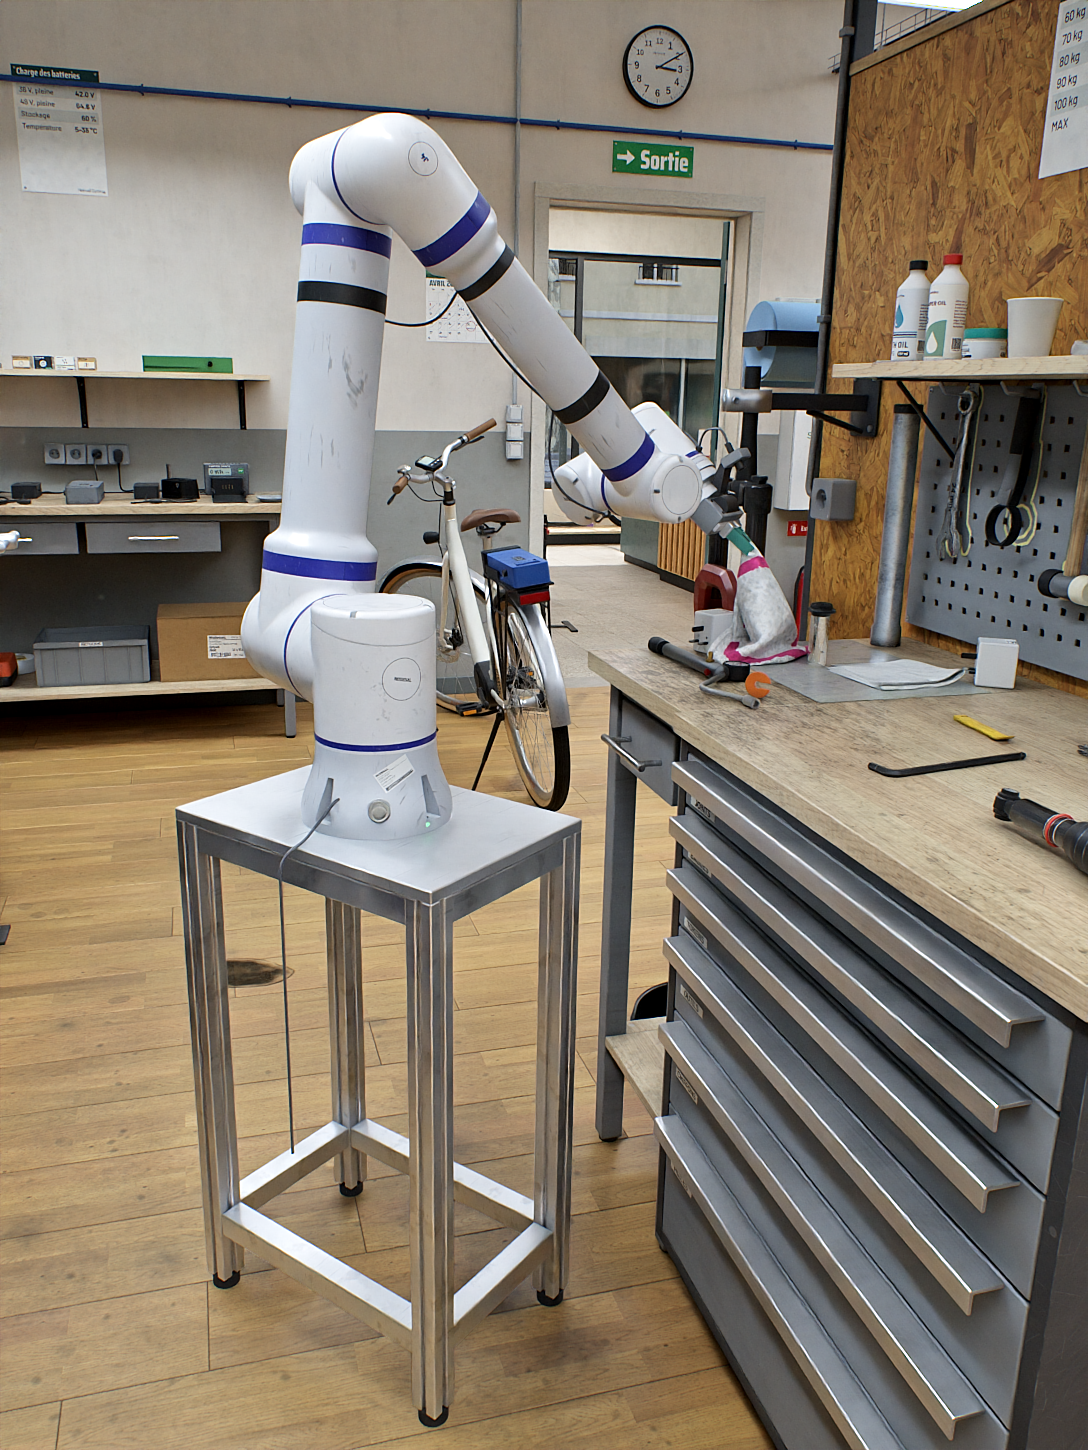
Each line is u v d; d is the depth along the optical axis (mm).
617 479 1720
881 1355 1181
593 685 5530
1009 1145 967
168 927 2965
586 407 1629
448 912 1364
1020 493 1743
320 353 1539
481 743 4578
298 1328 1705
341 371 1545
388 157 1388
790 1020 1328
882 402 2144
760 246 5155
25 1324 1703
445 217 1433
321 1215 1940
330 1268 1630
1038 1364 948
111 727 4698
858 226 2186
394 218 1440
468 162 4743
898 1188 1100
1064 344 1693
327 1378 1620
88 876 3265
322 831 1498
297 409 1567
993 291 1834
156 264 4529
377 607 1464
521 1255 1661
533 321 1546
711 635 1912
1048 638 1735
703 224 10779
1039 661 1756
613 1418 1565
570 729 4793
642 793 4036
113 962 2780
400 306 4818
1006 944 937
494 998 2647
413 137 1389
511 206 4834
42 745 4446
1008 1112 966
